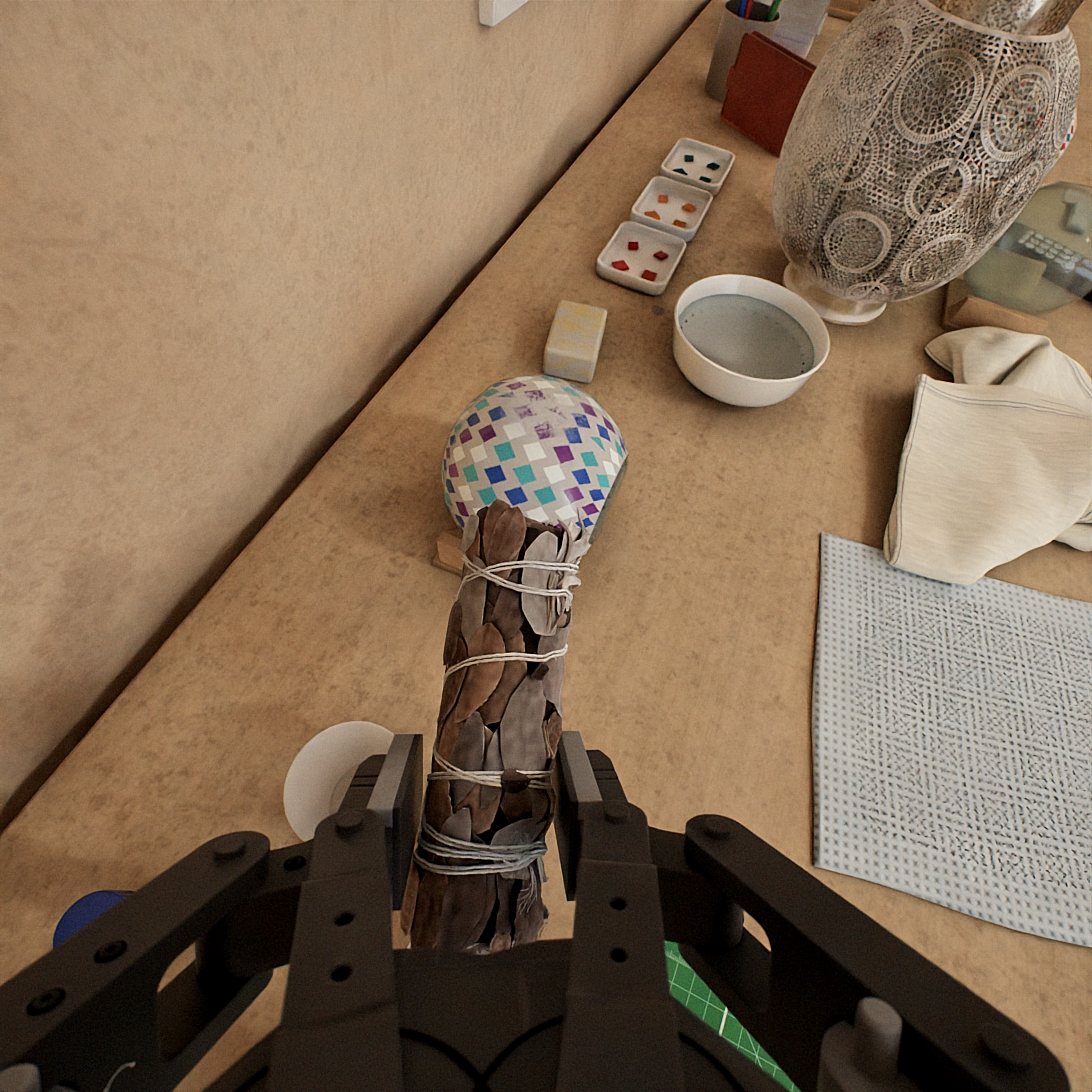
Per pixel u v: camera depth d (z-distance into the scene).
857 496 0.494
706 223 0.677
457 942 0.123
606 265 0.592
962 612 0.444
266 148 0.330
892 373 0.577
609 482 0.348
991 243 0.503
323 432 0.487
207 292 0.331
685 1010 0.075
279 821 0.332
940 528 0.456
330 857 0.099
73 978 0.074
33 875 0.309
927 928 0.337
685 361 0.502
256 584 0.402
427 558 0.425
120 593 0.356
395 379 0.509
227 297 0.345
